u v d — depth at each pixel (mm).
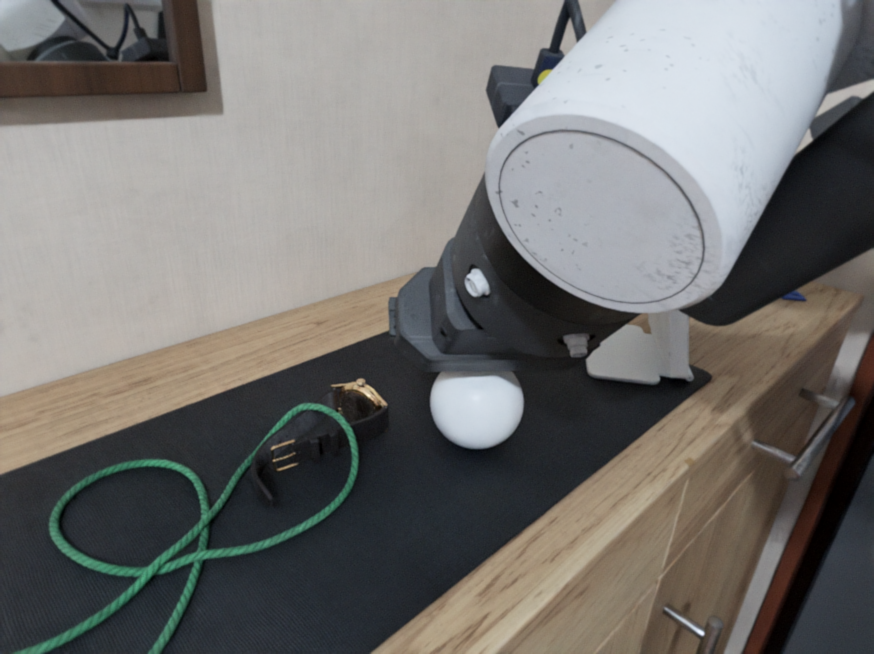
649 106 118
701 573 561
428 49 587
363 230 608
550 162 138
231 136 479
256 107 485
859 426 850
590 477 368
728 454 467
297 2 479
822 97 153
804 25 140
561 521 333
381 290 623
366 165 582
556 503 345
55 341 439
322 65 513
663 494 363
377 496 343
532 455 382
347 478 356
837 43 151
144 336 485
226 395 431
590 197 138
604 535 325
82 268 435
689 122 118
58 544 298
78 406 414
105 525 315
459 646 262
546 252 164
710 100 122
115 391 433
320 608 275
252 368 470
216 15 440
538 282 210
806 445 513
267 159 507
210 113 461
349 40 523
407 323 315
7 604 270
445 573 295
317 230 568
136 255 458
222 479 351
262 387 442
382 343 513
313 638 261
